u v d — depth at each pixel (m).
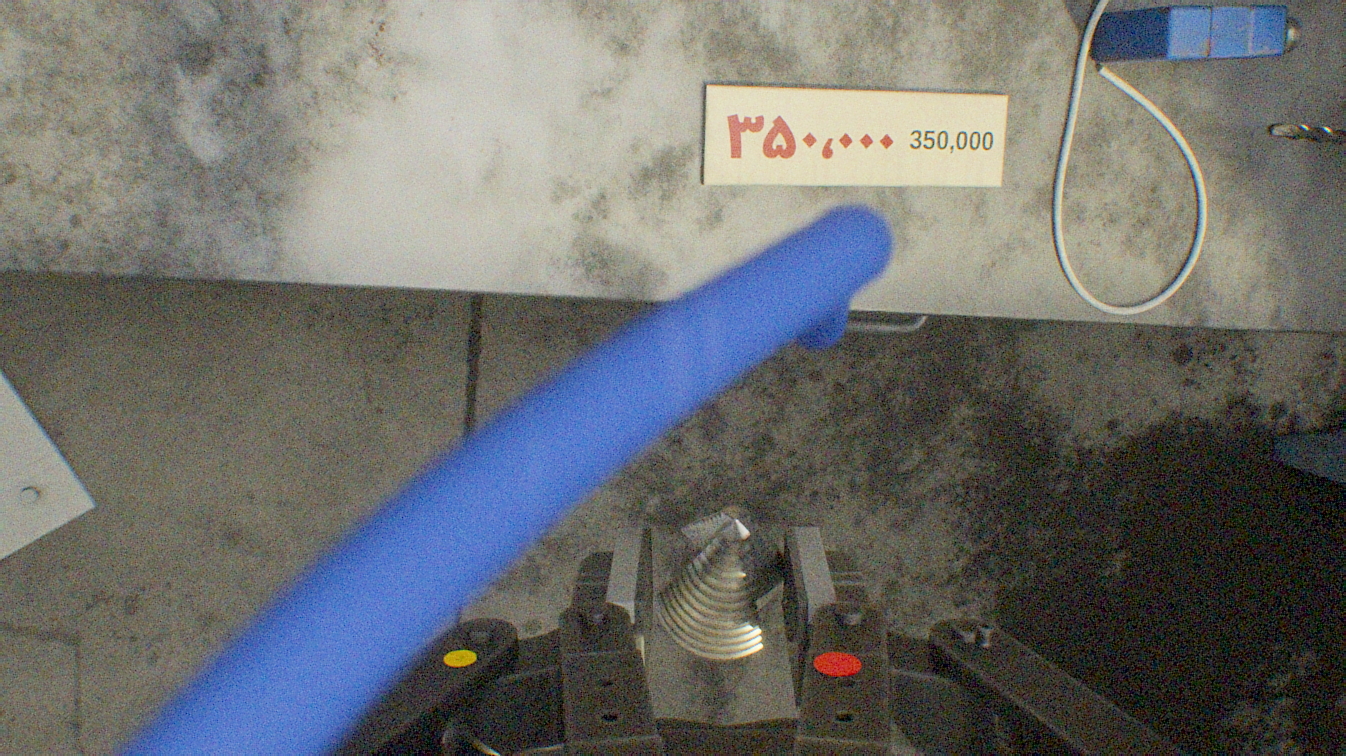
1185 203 0.642
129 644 1.440
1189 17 0.553
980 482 1.785
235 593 1.468
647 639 0.222
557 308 1.527
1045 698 0.173
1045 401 1.793
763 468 1.665
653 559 1.639
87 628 1.421
